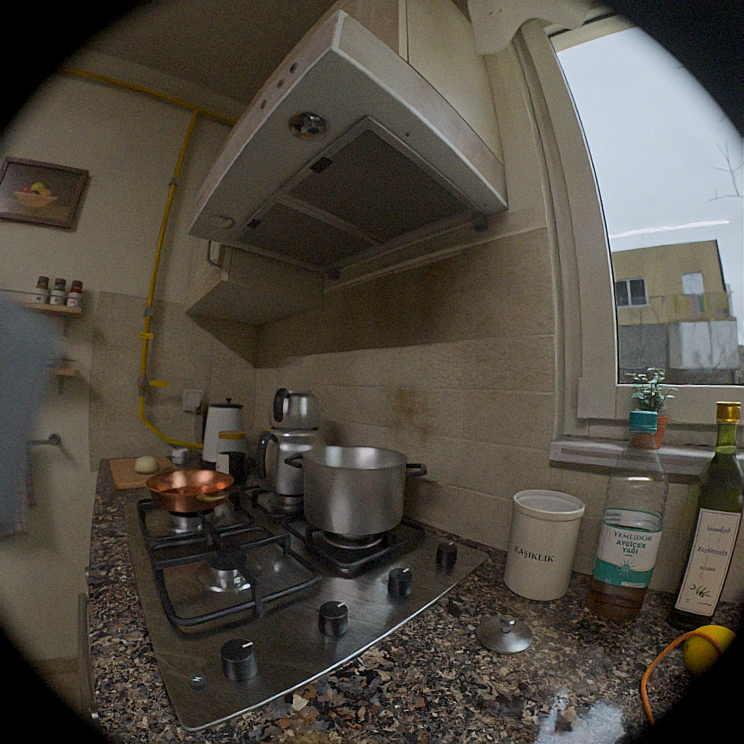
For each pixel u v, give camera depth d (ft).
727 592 0.792
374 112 1.107
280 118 1.130
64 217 2.483
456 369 2.044
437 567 1.506
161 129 3.155
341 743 0.546
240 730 0.542
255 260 2.671
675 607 0.789
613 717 0.496
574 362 1.692
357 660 0.881
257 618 1.033
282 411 2.120
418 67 1.135
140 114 2.909
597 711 0.538
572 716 0.548
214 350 3.953
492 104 1.771
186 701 0.582
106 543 1.356
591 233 1.547
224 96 3.696
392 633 1.030
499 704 0.656
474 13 1.417
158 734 0.452
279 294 2.882
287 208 1.880
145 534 1.447
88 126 2.473
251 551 1.563
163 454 3.476
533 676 0.747
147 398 3.357
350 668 0.841
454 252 2.087
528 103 1.717
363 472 1.598
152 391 3.400
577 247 1.614
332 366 3.042
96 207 2.769
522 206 1.718
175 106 3.218
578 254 1.612
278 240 2.349
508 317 1.793
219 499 1.653
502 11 1.250
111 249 2.967
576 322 1.688
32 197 2.164
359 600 1.216
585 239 1.576
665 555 1.065
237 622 0.989
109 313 3.017
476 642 0.957
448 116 1.300
